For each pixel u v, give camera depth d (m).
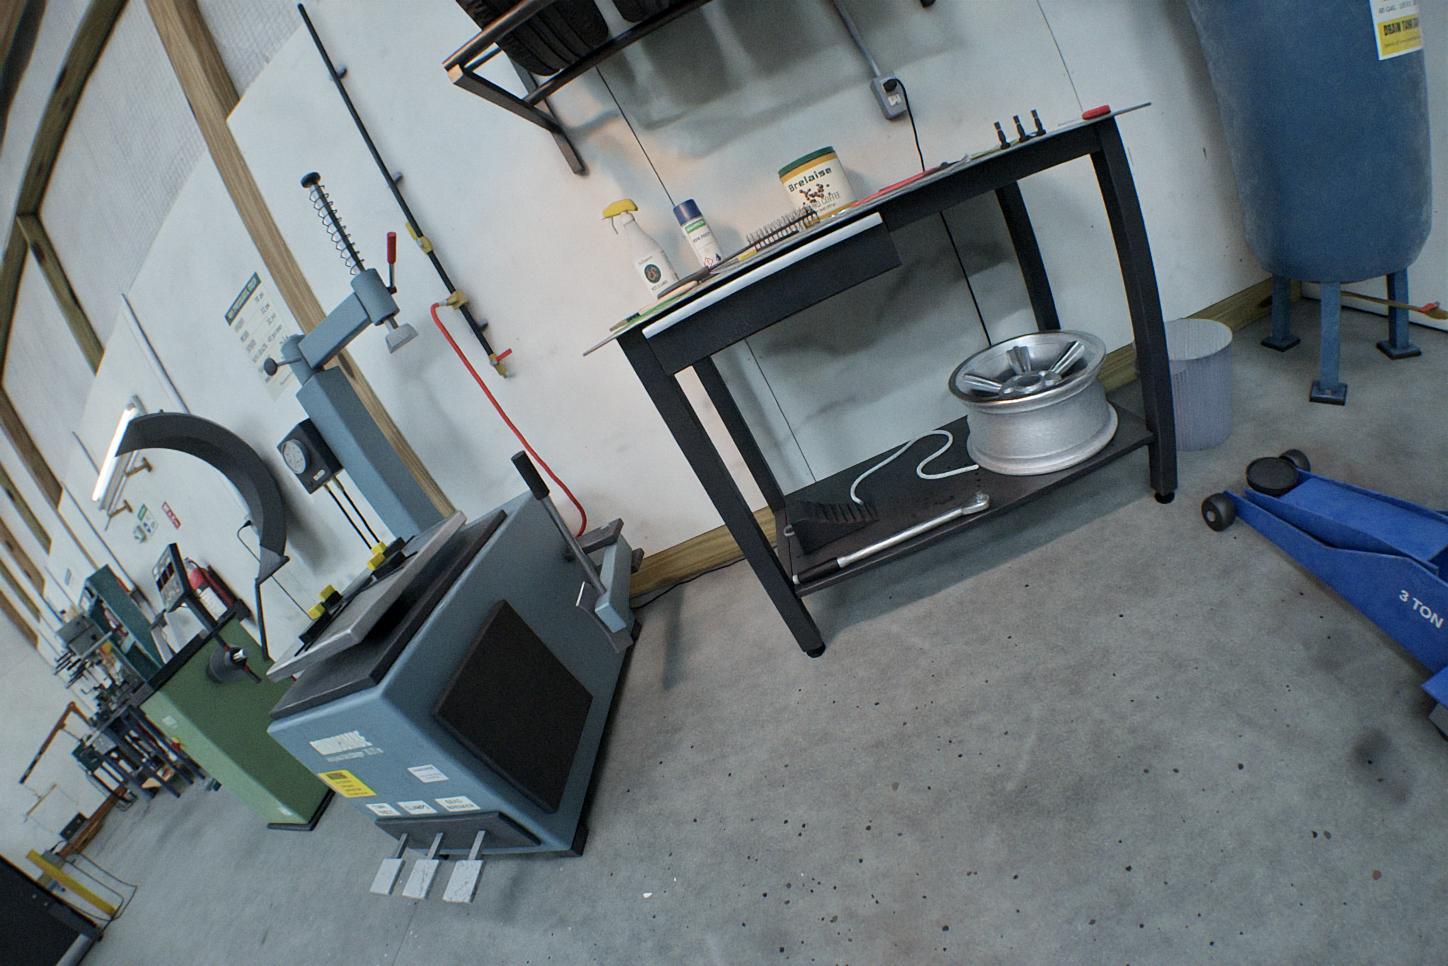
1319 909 0.277
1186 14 0.828
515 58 0.754
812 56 1.041
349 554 1.828
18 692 2.768
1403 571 0.379
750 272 0.752
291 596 1.985
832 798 0.830
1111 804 0.563
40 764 2.716
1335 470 0.694
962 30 0.972
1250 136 0.705
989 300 1.312
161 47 0.921
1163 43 0.889
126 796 3.427
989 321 1.340
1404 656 0.391
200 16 0.892
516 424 1.540
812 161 1.013
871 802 0.787
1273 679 0.532
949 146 1.127
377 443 1.293
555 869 0.927
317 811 1.466
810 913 0.655
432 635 0.866
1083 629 0.844
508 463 1.605
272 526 1.537
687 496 1.637
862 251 0.752
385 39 0.977
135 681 2.203
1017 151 0.671
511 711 0.933
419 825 0.912
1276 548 0.687
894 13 0.969
